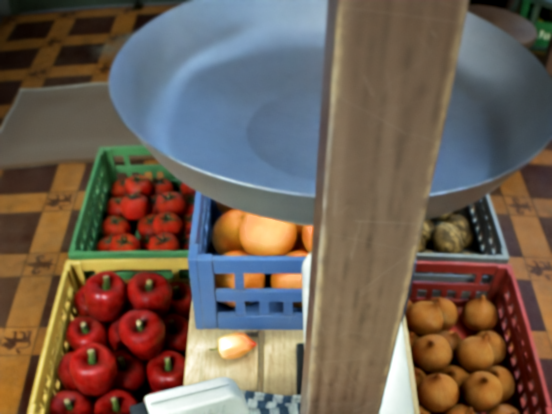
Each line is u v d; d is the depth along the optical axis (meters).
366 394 0.355
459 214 1.586
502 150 0.415
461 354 1.243
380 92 0.212
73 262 1.311
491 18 2.016
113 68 0.399
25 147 2.323
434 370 1.246
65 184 2.202
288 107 0.463
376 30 0.193
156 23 0.439
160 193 1.560
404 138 0.227
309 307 0.337
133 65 0.422
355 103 0.216
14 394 1.720
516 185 2.220
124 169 1.581
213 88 0.463
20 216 2.113
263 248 0.884
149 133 0.411
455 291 1.412
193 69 0.467
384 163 0.236
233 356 0.877
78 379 1.127
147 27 0.433
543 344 1.824
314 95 0.472
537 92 0.408
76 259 1.335
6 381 1.743
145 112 0.422
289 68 0.484
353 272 0.282
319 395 0.356
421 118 0.220
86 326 1.271
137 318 1.183
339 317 0.306
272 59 0.486
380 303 0.298
